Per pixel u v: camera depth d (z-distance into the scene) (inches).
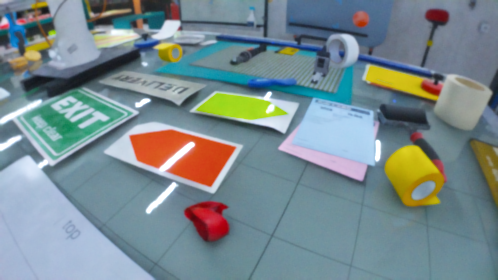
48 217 10.28
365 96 24.19
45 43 57.03
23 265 7.96
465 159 15.32
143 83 24.73
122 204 12.09
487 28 68.38
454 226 10.56
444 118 19.32
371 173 14.34
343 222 11.38
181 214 11.78
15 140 16.87
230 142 16.15
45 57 43.24
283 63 30.85
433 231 10.46
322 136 16.90
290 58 32.98
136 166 14.71
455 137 17.91
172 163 14.07
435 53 85.50
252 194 13.03
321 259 9.76
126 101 22.66
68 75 24.03
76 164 14.63
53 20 23.96
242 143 16.93
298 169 14.72
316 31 92.56
